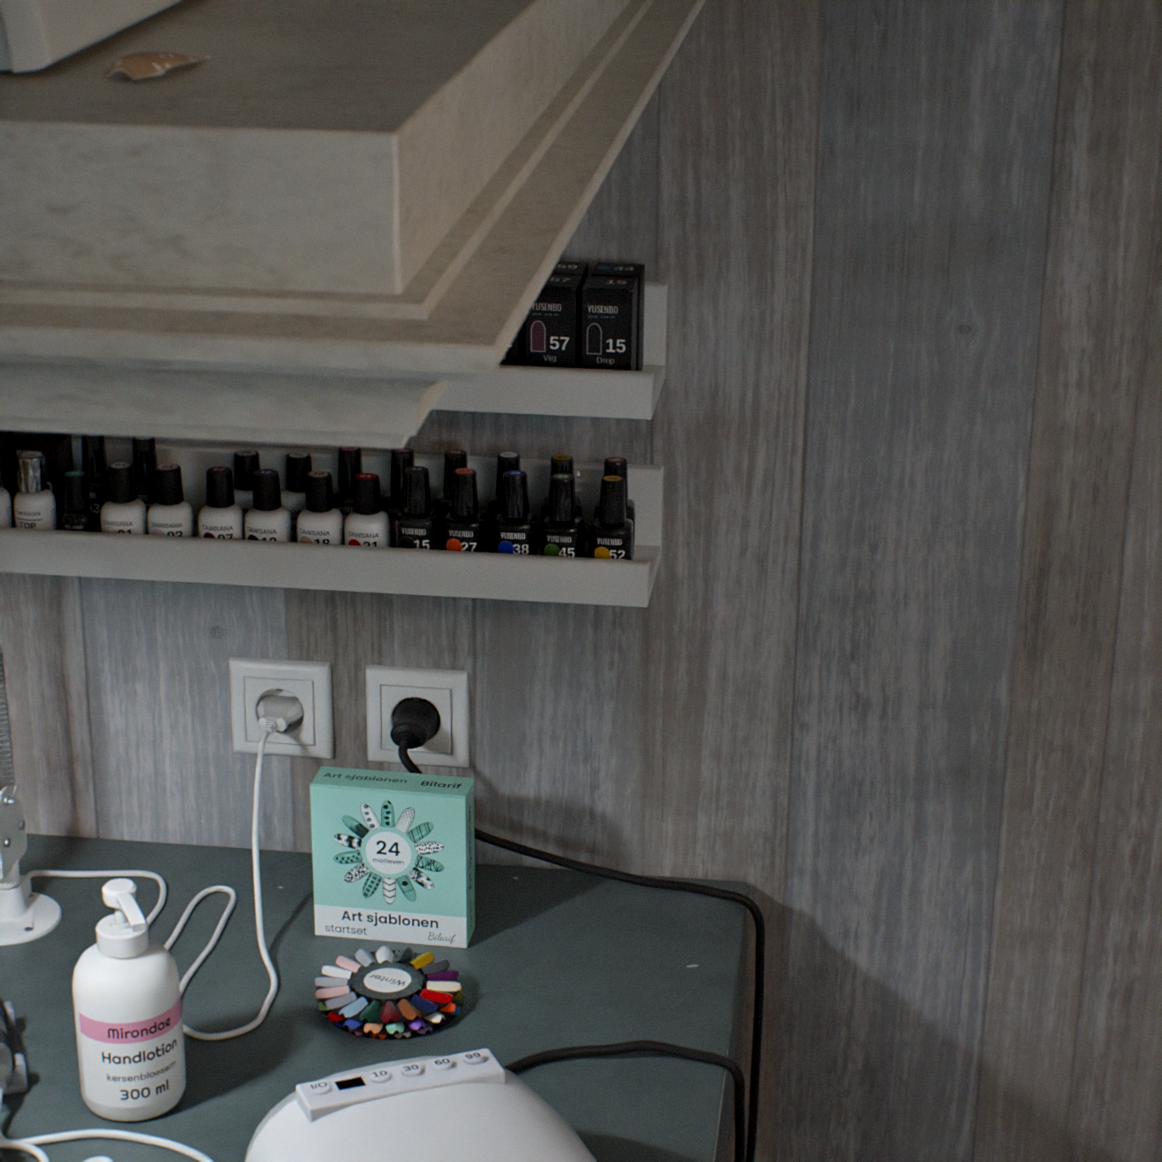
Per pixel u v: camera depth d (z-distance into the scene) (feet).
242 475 5.985
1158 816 6.183
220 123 1.981
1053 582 5.992
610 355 5.595
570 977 5.905
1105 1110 6.508
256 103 2.069
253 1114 5.335
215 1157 5.180
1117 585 5.975
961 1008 6.448
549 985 5.869
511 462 5.898
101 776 6.505
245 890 6.296
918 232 5.722
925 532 5.986
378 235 1.982
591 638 6.192
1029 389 5.826
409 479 5.795
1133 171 5.611
